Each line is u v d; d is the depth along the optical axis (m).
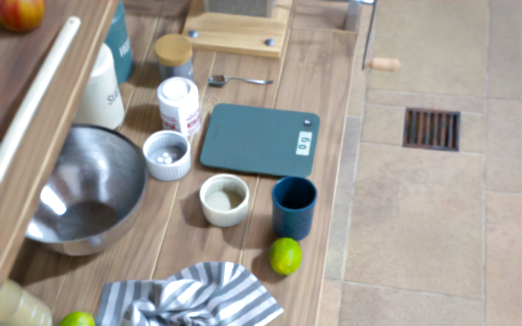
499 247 2.213
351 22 1.468
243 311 1.127
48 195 1.233
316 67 1.434
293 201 1.194
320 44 1.470
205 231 1.219
